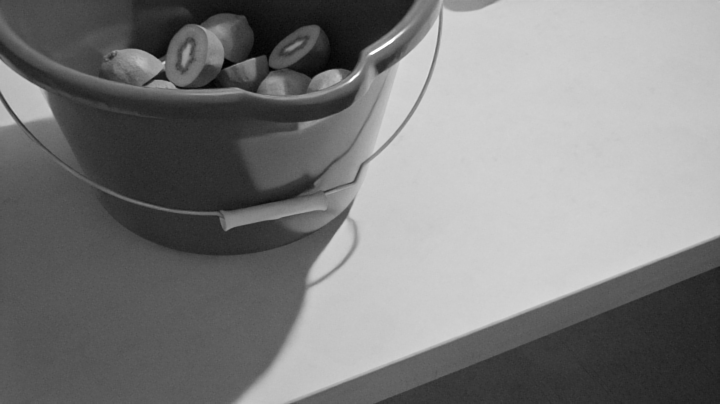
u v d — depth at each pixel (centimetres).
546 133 103.7
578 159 101.2
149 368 83.5
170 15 100.5
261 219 82.9
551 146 102.4
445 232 94.3
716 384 143.6
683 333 149.7
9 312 87.2
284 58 98.4
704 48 113.7
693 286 155.8
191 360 84.1
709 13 118.3
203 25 98.7
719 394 142.5
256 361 84.2
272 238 88.6
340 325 86.8
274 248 90.6
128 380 82.7
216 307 87.9
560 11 118.1
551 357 146.4
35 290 88.9
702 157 101.6
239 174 79.7
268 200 83.6
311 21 100.2
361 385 84.6
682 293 154.8
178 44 95.5
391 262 91.7
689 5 119.3
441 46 113.2
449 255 92.3
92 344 85.1
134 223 88.8
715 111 106.4
